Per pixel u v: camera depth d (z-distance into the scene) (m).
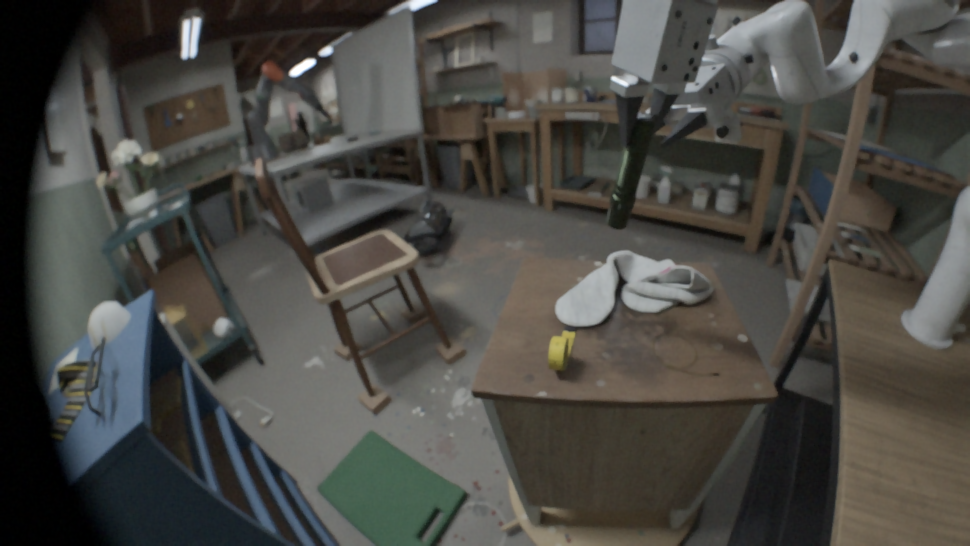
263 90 1.643
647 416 0.402
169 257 0.935
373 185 2.929
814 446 0.645
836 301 0.566
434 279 1.799
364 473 0.758
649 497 0.552
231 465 0.379
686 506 0.581
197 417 0.318
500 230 2.409
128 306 0.282
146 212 0.603
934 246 0.801
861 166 0.773
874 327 0.485
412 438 0.925
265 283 1.704
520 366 0.428
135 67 1.032
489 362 0.432
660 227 2.463
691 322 0.508
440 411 1.033
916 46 0.316
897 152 1.065
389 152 4.077
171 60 1.393
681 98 0.334
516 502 0.740
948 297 0.386
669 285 0.557
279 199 0.846
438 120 2.929
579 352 0.453
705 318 0.516
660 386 0.397
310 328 1.357
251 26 1.706
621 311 0.535
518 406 0.405
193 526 0.170
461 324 1.458
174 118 1.647
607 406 0.387
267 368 1.084
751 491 0.666
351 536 0.606
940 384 0.343
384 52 2.278
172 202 0.924
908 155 1.033
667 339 0.475
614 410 0.397
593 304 0.537
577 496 0.560
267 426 0.839
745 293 1.677
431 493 0.743
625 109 0.260
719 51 0.336
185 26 0.926
